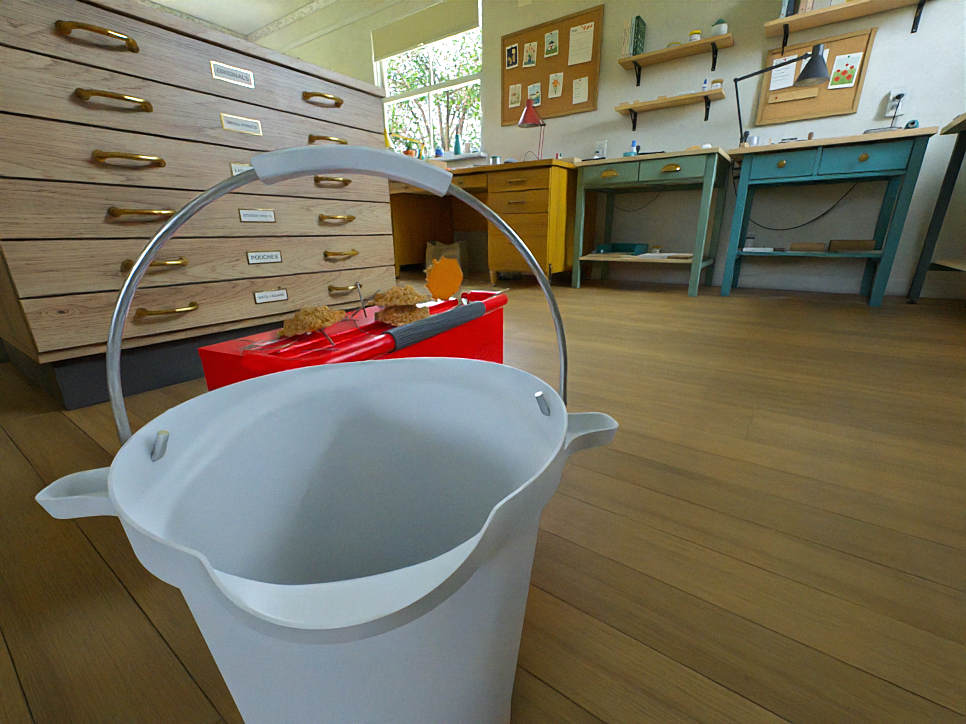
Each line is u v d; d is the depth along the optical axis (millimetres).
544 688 352
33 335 804
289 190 1151
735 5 2384
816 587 449
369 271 1415
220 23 4549
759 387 1007
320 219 1236
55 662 379
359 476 385
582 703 340
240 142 1034
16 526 554
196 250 996
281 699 195
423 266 4224
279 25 4511
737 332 1537
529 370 1141
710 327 1618
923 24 2022
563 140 3117
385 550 407
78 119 806
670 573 467
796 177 2045
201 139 968
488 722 258
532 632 400
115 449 746
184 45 917
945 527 538
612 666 369
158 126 903
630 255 2656
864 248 2121
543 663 371
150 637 400
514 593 232
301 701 193
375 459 387
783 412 870
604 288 2709
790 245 2510
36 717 338
